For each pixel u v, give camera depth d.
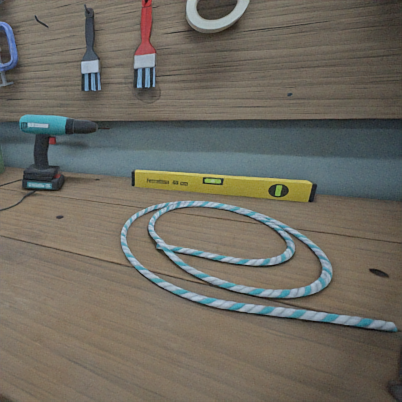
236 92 0.538
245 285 0.307
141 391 0.202
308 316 0.253
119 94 0.644
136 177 0.647
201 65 0.550
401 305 0.269
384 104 0.452
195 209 0.513
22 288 0.320
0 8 0.707
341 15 0.439
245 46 0.508
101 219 0.491
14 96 0.781
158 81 0.596
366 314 0.260
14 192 0.661
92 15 0.579
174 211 0.509
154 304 0.285
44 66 0.707
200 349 0.233
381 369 0.209
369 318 0.256
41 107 0.753
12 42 0.687
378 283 0.300
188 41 0.546
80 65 0.662
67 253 0.388
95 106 0.681
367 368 0.210
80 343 0.244
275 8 0.472
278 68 0.497
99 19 0.607
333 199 0.527
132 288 0.311
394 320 0.252
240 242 0.394
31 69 0.727
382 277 0.309
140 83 0.572
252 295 0.293
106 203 0.568
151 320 0.265
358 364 0.214
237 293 0.295
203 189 0.592
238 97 0.540
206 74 0.551
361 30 0.435
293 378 0.206
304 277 0.315
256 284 0.308
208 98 0.564
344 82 0.464
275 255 0.359
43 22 0.668
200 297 0.281
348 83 0.463
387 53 0.431
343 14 0.438
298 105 0.502
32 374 0.219
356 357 0.219
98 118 0.688
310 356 0.222
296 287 0.300
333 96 0.477
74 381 0.212
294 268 0.332
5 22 0.714
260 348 0.231
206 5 0.513
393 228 0.411
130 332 0.253
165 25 0.554
